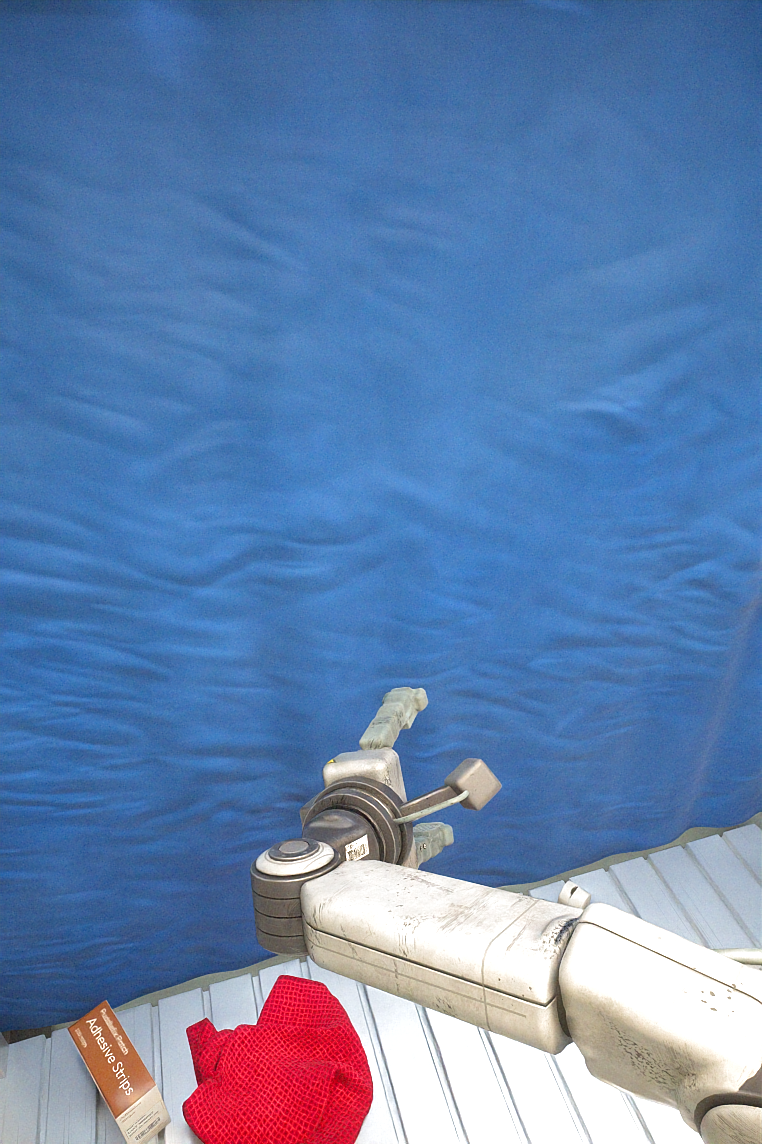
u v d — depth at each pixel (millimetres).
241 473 615
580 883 1044
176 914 877
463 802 486
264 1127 796
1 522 577
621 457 704
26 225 479
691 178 583
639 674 885
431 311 578
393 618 734
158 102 468
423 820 902
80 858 784
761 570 844
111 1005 921
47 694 669
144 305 523
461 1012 319
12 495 569
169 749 738
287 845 420
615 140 553
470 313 590
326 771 516
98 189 479
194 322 543
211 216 511
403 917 345
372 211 535
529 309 606
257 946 949
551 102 530
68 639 647
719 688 931
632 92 538
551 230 578
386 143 513
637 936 296
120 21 441
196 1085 854
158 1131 816
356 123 503
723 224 614
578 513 726
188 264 522
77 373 533
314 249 533
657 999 275
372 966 349
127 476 581
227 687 721
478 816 945
